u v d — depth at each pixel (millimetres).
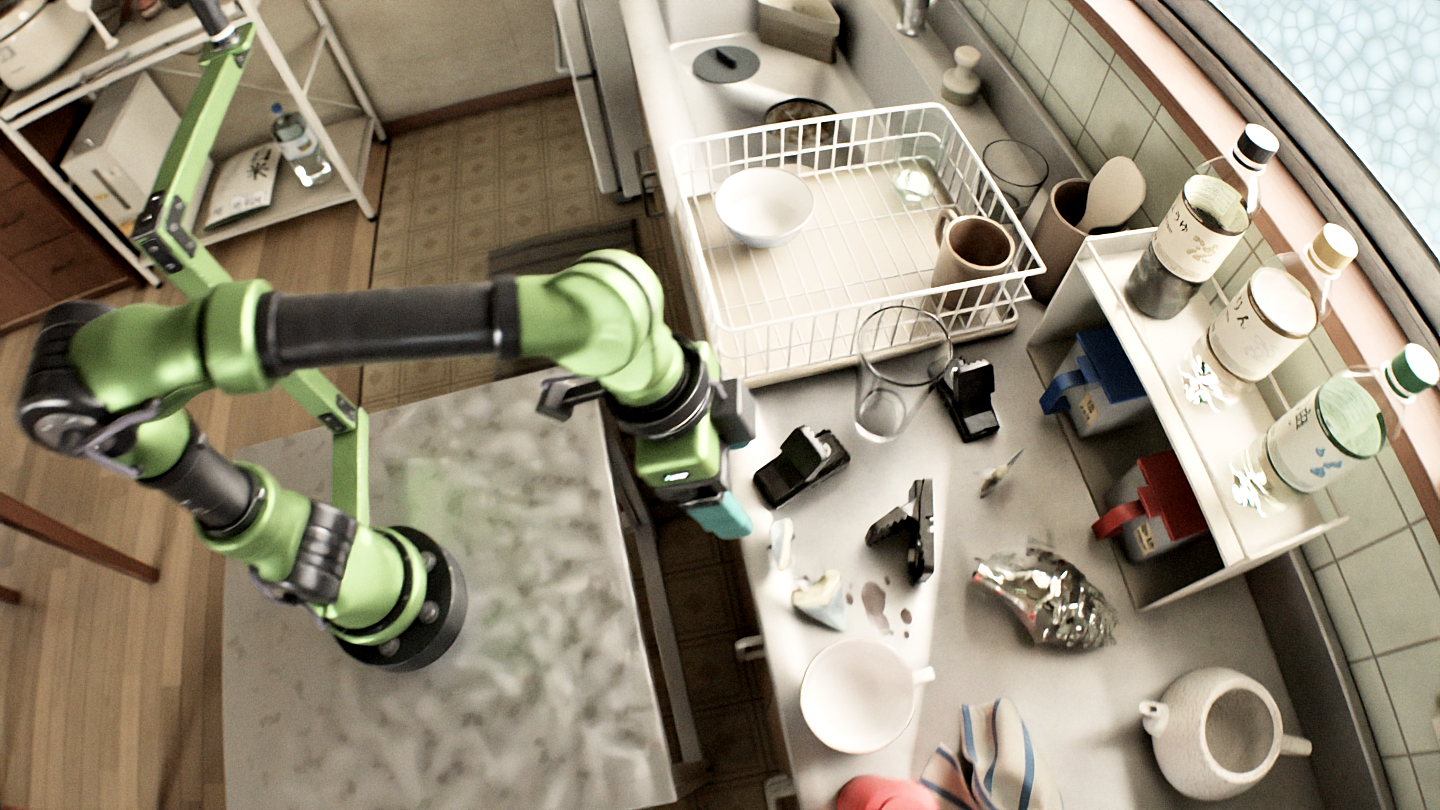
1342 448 381
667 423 417
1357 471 479
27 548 1597
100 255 1848
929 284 827
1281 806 513
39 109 1353
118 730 1344
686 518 1551
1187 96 590
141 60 1367
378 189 2155
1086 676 603
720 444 461
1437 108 374
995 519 687
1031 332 791
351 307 326
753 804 1255
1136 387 636
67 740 1326
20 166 1485
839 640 592
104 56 1318
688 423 430
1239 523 495
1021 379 762
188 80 1847
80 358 284
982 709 595
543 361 1766
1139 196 658
